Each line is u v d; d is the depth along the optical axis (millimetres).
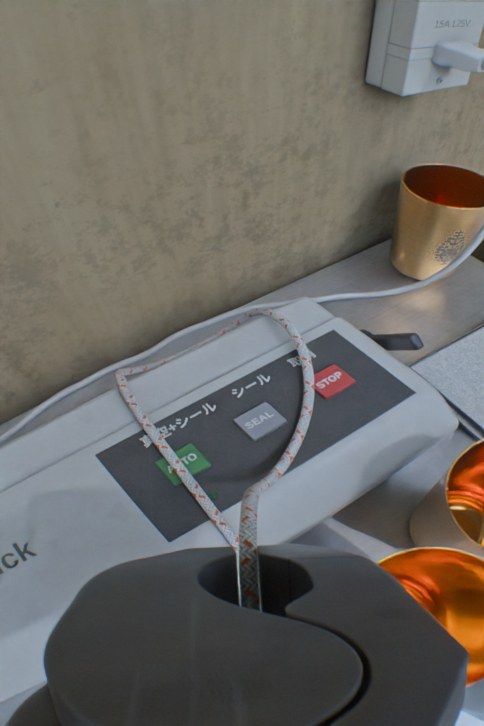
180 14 199
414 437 309
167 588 98
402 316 443
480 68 263
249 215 364
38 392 380
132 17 187
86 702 52
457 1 237
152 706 52
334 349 334
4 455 287
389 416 305
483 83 381
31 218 255
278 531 274
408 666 62
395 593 91
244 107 276
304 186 372
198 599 92
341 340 339
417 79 285
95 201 273
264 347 340
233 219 357
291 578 121
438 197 438
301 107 301
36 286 297
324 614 83
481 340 406
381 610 83
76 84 204
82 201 267
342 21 252
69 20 172
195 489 265
